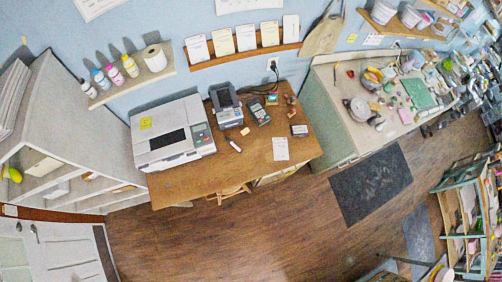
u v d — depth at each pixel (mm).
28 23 252
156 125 958
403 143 1994
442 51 1458
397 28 746
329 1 718
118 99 885
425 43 1229
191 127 958
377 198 1761
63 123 494
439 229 1597
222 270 1524
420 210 1699
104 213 1532
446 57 1441
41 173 534
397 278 1002
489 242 679
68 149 503
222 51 821
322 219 1699
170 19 608
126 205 1565
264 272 1527
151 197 1001
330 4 738
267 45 863
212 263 1543
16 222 524
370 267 1512
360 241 1616
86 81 527
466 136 2120
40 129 366
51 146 412
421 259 1480
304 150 1120
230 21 723
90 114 698
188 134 946
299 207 1736
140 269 1467
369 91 1150
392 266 1264
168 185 1029
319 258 1570
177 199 1006
